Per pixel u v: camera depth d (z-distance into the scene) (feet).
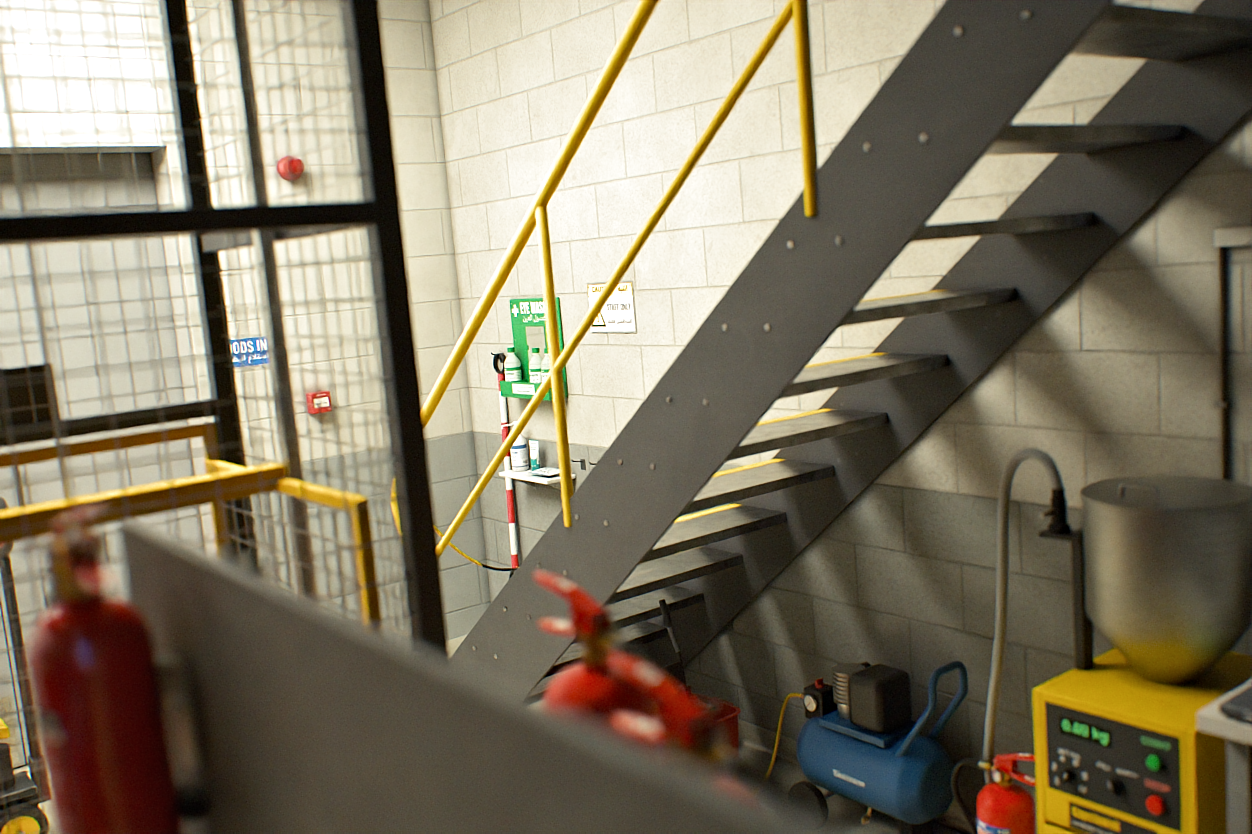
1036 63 6.763
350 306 17.020
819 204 8.221
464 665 13.507
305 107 16.439
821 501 12.601
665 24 13.493
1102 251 9.655
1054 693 8.346
